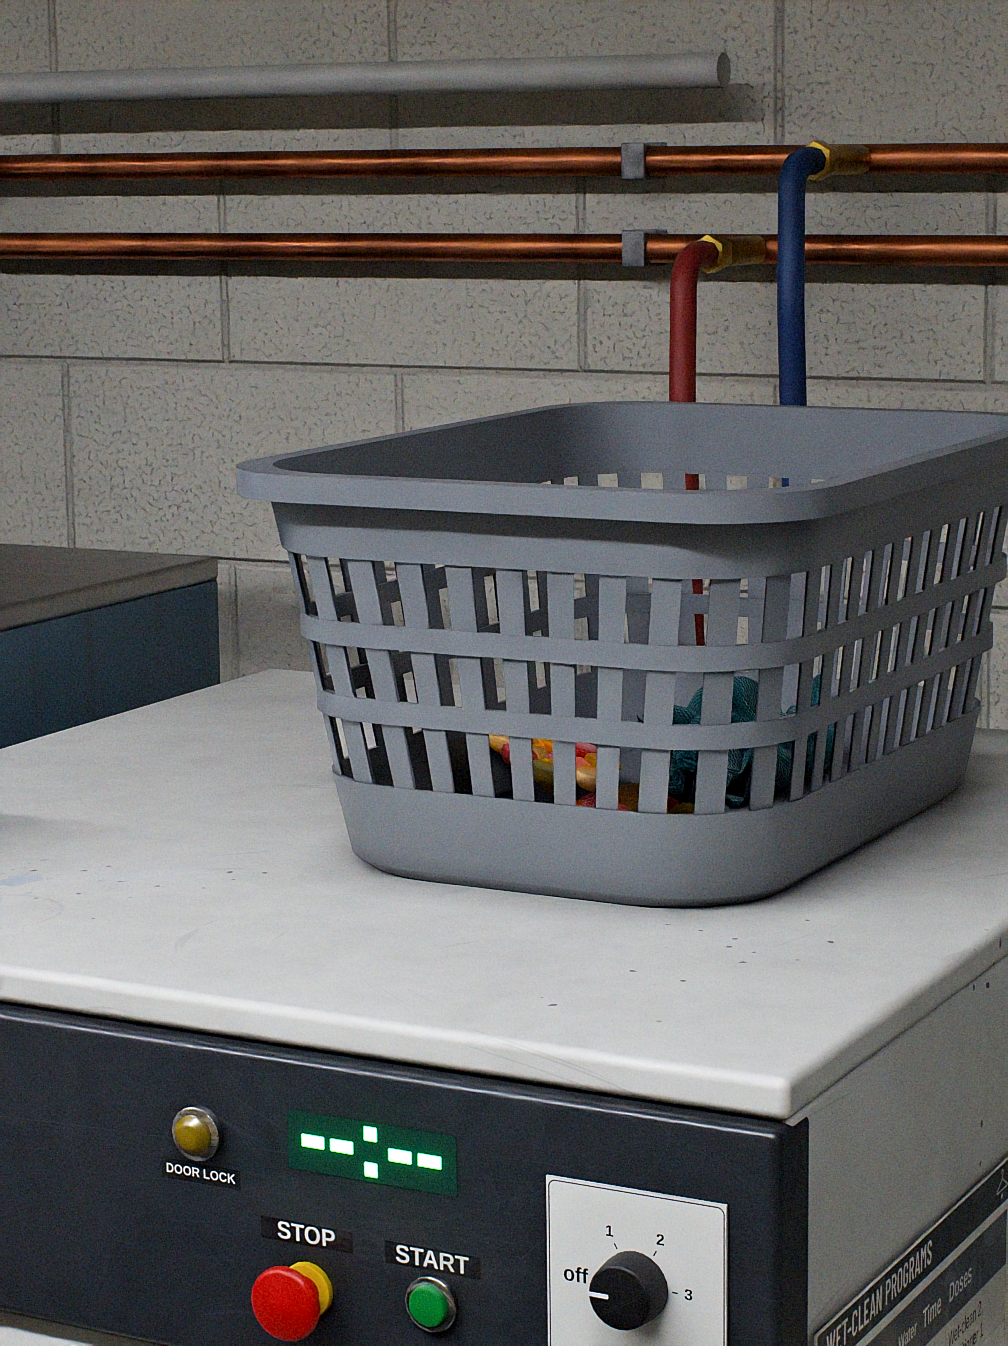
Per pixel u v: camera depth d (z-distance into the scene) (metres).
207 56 3.008
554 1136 1.476
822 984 1.581
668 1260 1.454
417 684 1.765
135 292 3.095
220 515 3.089
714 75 2.663
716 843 1.718
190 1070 1.575
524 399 2.900
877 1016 1.528
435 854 1.795
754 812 1.718
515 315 2.890
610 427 2.186
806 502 1.640
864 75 2.685
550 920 1.719
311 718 2.330
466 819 1.776
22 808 2.028
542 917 1.725
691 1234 1.446
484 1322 1.513
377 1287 1.541
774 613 1.681
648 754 1.705
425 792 1.784
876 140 2.689
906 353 2.708
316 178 2.971
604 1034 1.499
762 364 2.777
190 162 2.981
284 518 1.787
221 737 2.260
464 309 2.916
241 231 3.022
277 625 3.077
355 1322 1.551
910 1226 1.593
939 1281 1.630
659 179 2.796
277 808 2.017
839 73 2.696
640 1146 1.453
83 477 3.164
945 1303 1.641
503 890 1.788
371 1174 1.531
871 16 2.673
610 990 1.576
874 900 1.753
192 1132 1.566
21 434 3.193
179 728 2.297
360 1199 1.537
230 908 1.755
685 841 1.716
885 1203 1.556
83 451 3.158
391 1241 1.531
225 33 2.994
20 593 2.458
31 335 3.167
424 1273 1.525
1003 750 2.173
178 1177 1.590
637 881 1.734
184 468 3.101
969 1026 1.656
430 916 1.731
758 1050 1.469
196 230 3.048
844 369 2.739
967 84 2.641
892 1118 1.556
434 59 2.888
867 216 2.705
